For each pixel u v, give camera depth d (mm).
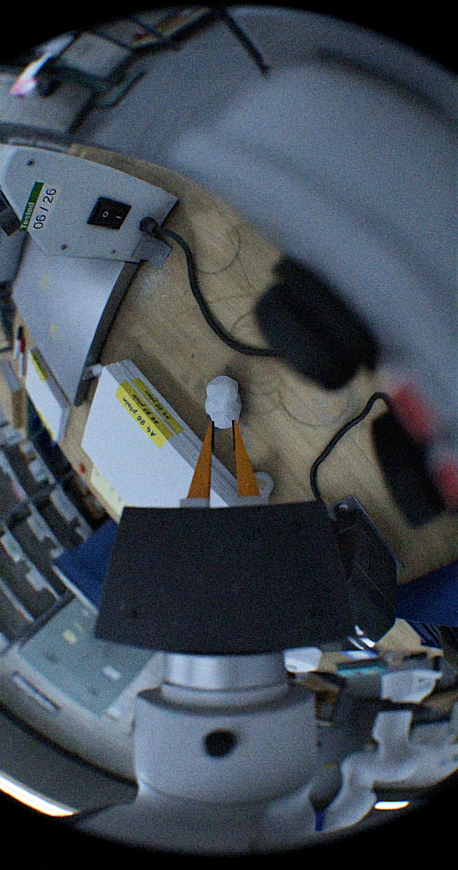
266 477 299
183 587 105
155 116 632
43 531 1731
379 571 212
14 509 1621
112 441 361
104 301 275
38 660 965
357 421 214
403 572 257
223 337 253
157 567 114
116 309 301
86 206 136
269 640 82
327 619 86
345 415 231
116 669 1306
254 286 222
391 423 74
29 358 478
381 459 72
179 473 311
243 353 253
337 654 421
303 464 275
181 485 319
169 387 324
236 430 225
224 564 114
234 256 216
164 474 327
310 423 253
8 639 954
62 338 351
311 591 98
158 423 303
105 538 1605
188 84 419
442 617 159
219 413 258
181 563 116
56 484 2039
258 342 245
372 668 343
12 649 1055
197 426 328
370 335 51
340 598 93
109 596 99
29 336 491
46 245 141
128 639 82
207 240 219
